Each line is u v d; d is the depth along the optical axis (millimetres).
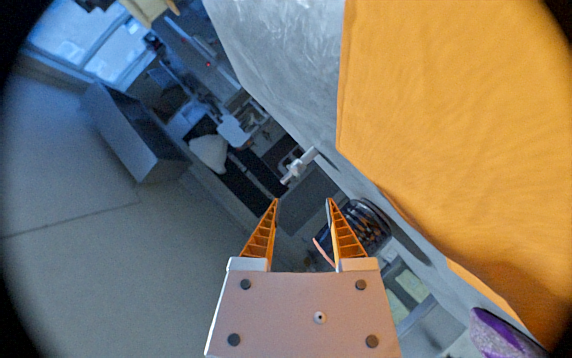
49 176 1264
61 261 975
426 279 306
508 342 94
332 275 101
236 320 81
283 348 71
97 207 1636
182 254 2350
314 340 73
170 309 1564
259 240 149
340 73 83
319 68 95
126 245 1675
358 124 109
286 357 68
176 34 2208
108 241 1506
